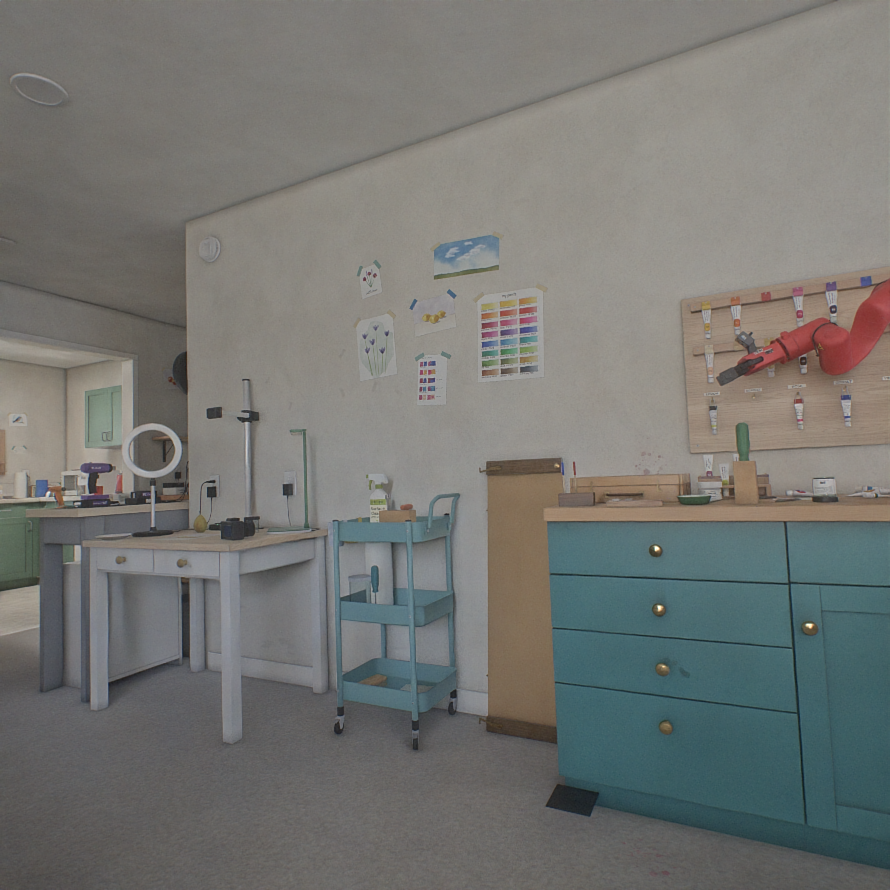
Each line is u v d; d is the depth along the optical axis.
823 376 1.781
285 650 2.738
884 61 1.747
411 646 2.025
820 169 1.814
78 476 5.888
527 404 2.230
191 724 2.281
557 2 1.776
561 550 1.621
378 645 2.502
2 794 1.799
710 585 1.446
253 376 2.891
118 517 2.745
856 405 1.740
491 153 2.335
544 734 2.017
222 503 2.960
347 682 2.167
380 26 1.844
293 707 2.417
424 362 2.443
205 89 2.106
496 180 2.321
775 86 1.879
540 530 2.141
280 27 1.833
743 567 1.414
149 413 4.872
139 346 4.825
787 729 1.360
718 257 1.940
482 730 2.130
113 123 2.281
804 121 1.838
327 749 2.025
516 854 1.425
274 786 1.790
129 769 1.932
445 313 2.405
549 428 2.187
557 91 2.191
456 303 2.385
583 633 1.585
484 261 2.332
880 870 1.319
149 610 2.914
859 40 1.778
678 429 1.979
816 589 1.344
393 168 2.549
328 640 2.625
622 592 1.542
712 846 1.427
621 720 1.532
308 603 2.684
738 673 1.411
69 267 3.729
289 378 2.783
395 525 2.098
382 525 2.123
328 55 1.962
